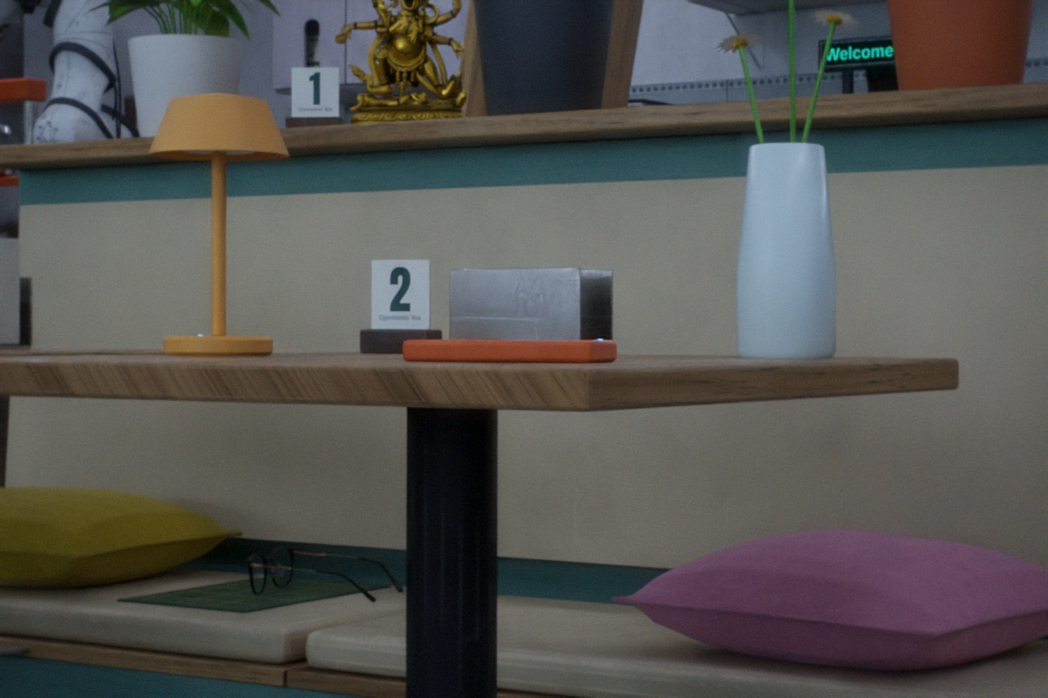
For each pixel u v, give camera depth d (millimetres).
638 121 2311
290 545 2685
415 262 1933
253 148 1712
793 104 1688
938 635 1779
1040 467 2127
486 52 2453
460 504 1622
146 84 2731
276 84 7721
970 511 2163
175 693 2233
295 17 7673
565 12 2412
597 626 2170
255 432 2669
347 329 2602
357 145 2527
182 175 2780
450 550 1622
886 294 2228
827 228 1703
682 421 2346
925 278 2206
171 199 2770
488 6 2438
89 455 2817
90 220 2845
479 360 1431
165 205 2775
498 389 1276
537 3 2407
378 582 2611
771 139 2325
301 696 2143
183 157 1799
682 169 2384
